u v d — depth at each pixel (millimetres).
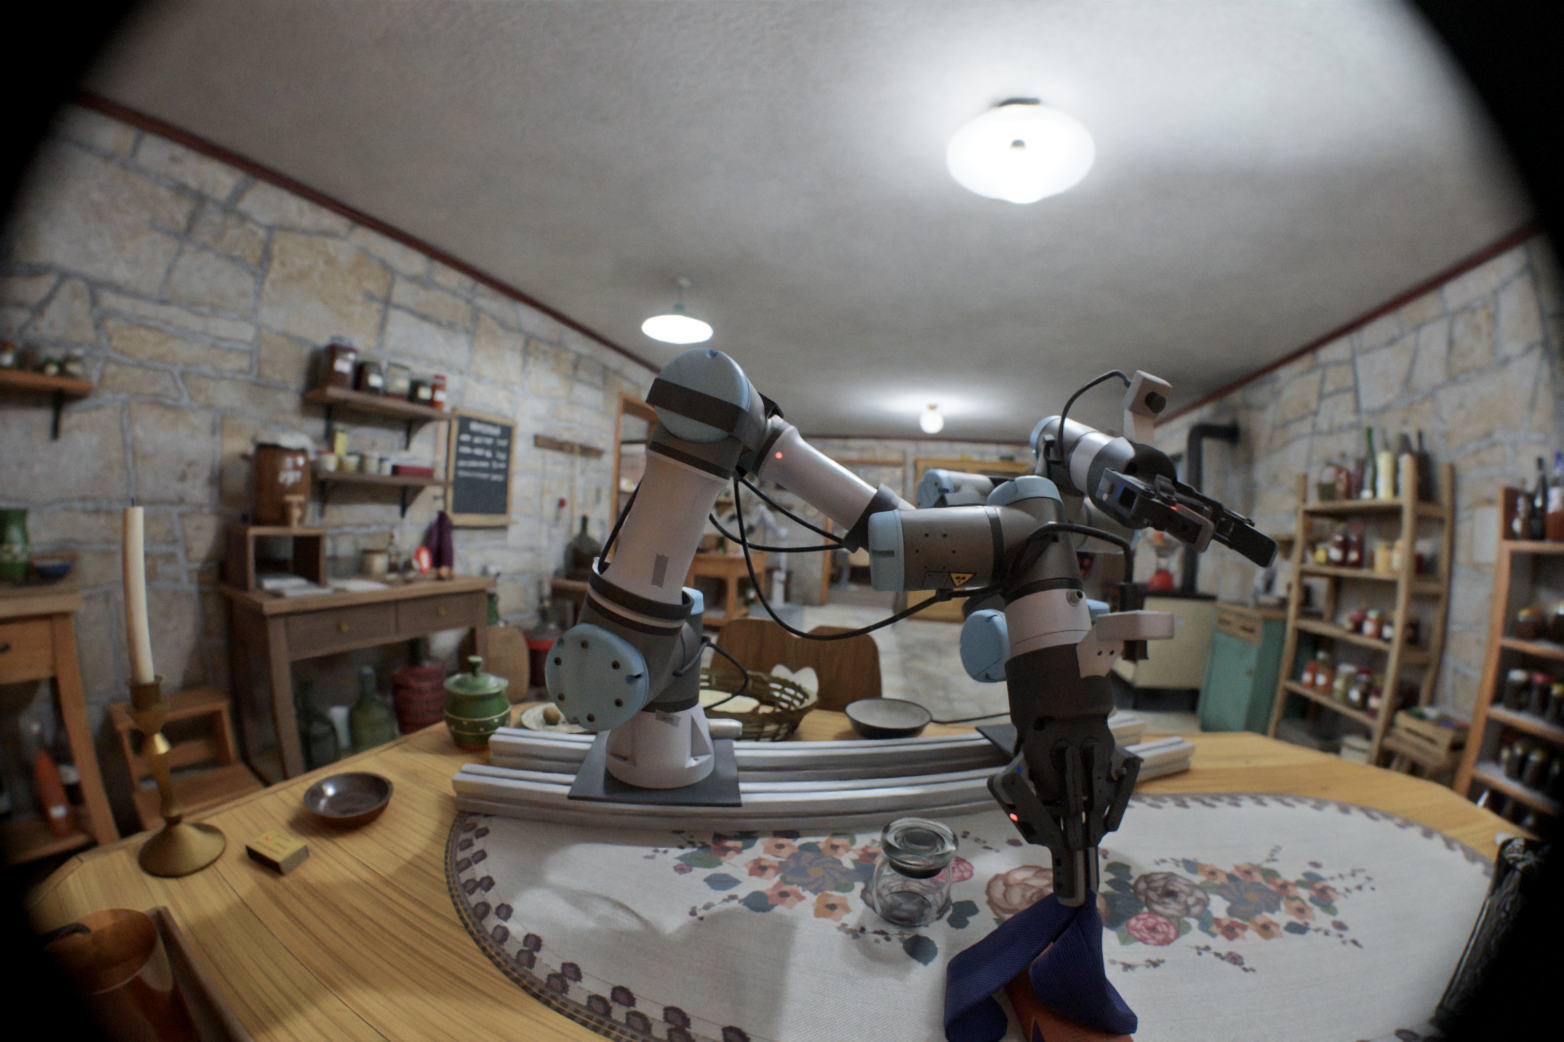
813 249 2046
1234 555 2774
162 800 238
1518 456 654
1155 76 790
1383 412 1369
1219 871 356
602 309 2782
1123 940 301
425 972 246
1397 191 701
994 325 2647
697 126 1280
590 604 406
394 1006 209
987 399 4247
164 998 116
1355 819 358
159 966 133
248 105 763
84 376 672
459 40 821
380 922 278
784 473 488
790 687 857
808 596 6930
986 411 4681
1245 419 2625
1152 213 1349
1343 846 322
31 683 530
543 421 2857
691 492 401
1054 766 287
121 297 731
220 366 1121
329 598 1240
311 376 1479
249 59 615
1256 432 2502
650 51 966
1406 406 1217
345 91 870
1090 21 702
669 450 392
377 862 345
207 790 888
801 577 6955
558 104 1134
